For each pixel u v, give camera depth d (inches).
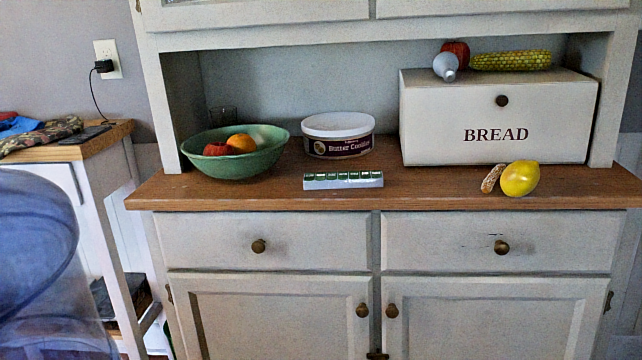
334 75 48.78
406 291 38.88
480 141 38.45
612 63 34.58
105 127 48.86
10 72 53.38
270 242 38.41
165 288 42.69
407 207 35.02
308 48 47.94
